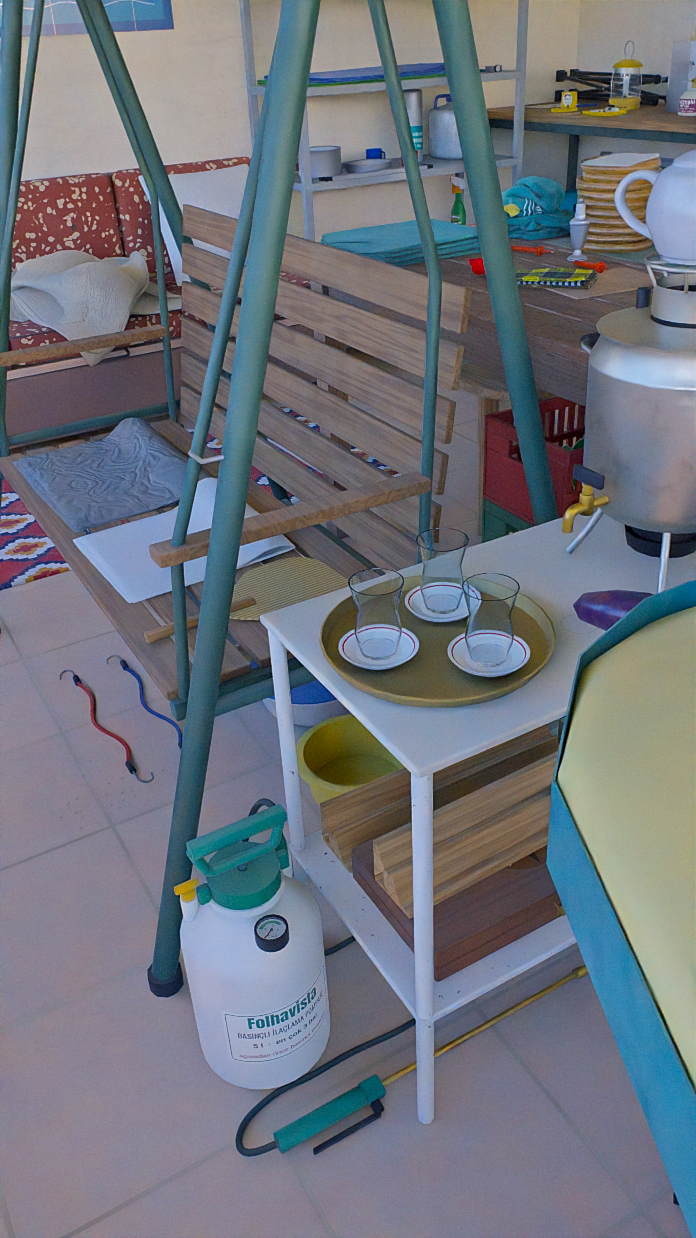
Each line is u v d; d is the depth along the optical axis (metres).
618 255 2.220
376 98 4.167
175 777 1.885
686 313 1.082
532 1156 1.226
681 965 0.440
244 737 1.982
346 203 4.303
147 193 3.672
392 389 1.500
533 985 1.443
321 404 1.698
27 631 2.379
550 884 1.260
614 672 0.650
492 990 1.438
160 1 3.591
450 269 2.179
